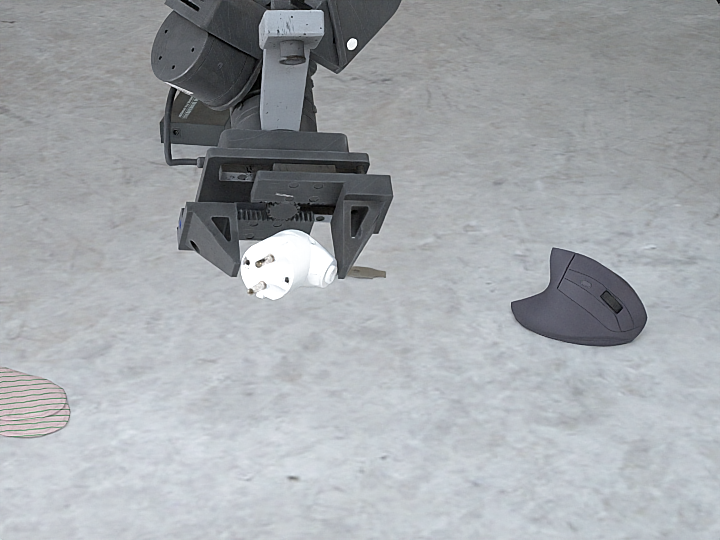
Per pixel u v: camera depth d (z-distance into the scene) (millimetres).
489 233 1677
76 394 1443
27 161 1830
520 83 1990
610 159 1814
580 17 2165
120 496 1320
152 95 1974
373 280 1601
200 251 1132
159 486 1331
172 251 1654
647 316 1539
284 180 1112
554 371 1463
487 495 1315
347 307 1559
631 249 1645
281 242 1102
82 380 1461
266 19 1056
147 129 1895
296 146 1133
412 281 1598
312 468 1348
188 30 1136
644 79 1995
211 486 1330
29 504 1313
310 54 1153
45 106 1952
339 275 1129
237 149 1117
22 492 1326
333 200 1137
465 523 1286
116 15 2193
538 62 2042
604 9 2188
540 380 1451
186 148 1852
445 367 1471
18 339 1520
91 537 1277
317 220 1175
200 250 1132
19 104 1958
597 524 1282
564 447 1368
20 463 1359
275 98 1122
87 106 1950
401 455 1361
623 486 1322
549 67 2029
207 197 1148
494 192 1752
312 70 1218
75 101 1963
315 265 1118
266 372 1468
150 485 1332
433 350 1495
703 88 1970
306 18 1059
